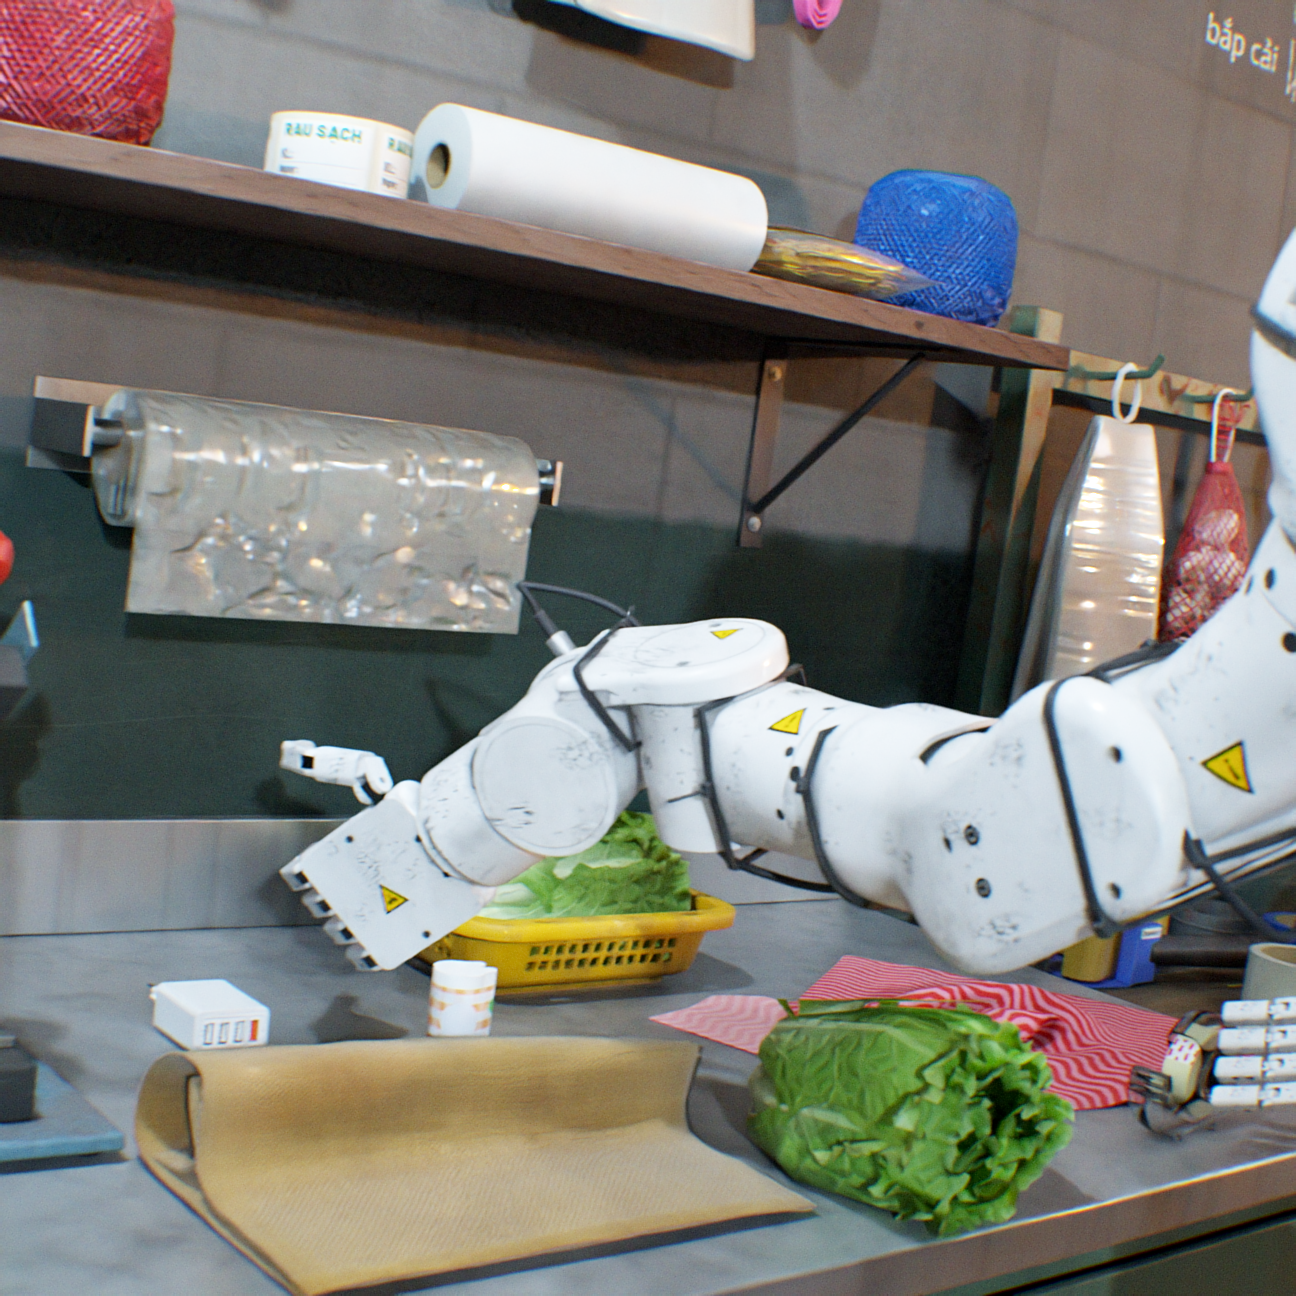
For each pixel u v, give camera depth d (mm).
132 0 1080
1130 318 1924
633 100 1508
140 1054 1091
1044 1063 1005
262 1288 817
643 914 1348
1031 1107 1013
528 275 1346
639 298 1420
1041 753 721
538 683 1051
